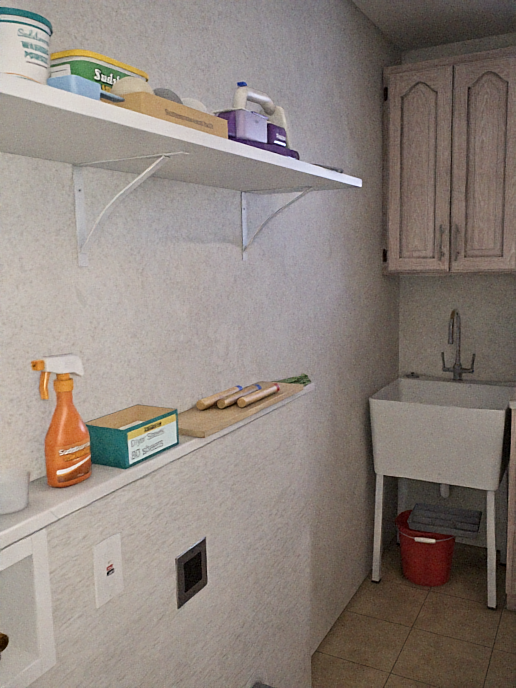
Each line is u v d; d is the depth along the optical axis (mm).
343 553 2591
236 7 1640
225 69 1606
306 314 2138
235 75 1651
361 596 2721
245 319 1760
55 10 1100
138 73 1046
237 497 1540
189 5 1454
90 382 1221
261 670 1699
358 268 2594
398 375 3224
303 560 1931
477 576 2865
